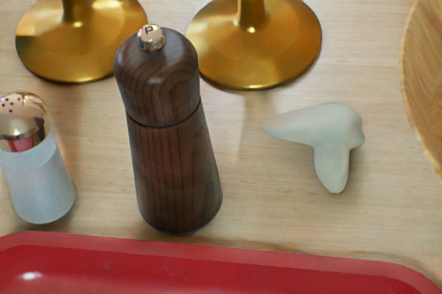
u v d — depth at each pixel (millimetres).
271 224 612
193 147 563
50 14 710
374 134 646
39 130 568
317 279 568
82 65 689
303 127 603
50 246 589
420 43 590
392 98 662
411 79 568
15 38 715
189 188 582
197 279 582
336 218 611
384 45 690
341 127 603
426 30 598
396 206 613
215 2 716
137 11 718
